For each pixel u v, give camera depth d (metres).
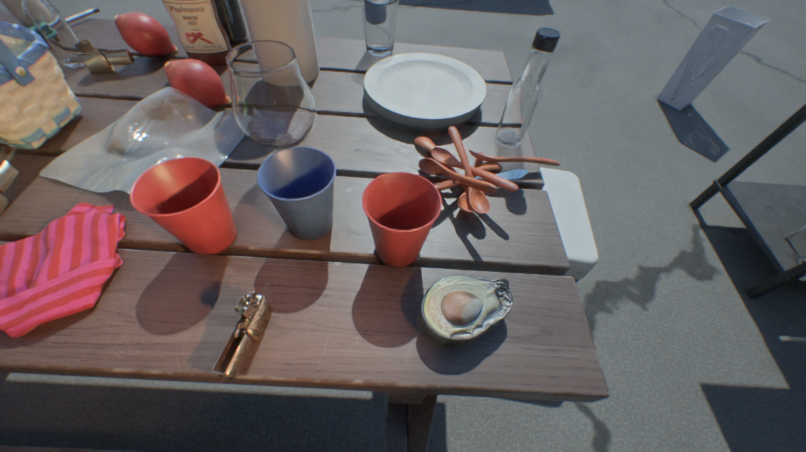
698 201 1.462
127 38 0.591
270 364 0.321
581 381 0.329
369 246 0.411
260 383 0.328
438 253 0.410
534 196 0.480
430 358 0.334
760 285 1.195
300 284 0.374
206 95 0.522
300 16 0.538
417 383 0.319
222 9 0.635
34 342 0.320
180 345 0.327
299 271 0.384
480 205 0.437
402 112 0.533
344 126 0.551
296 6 0.523
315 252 0.402
